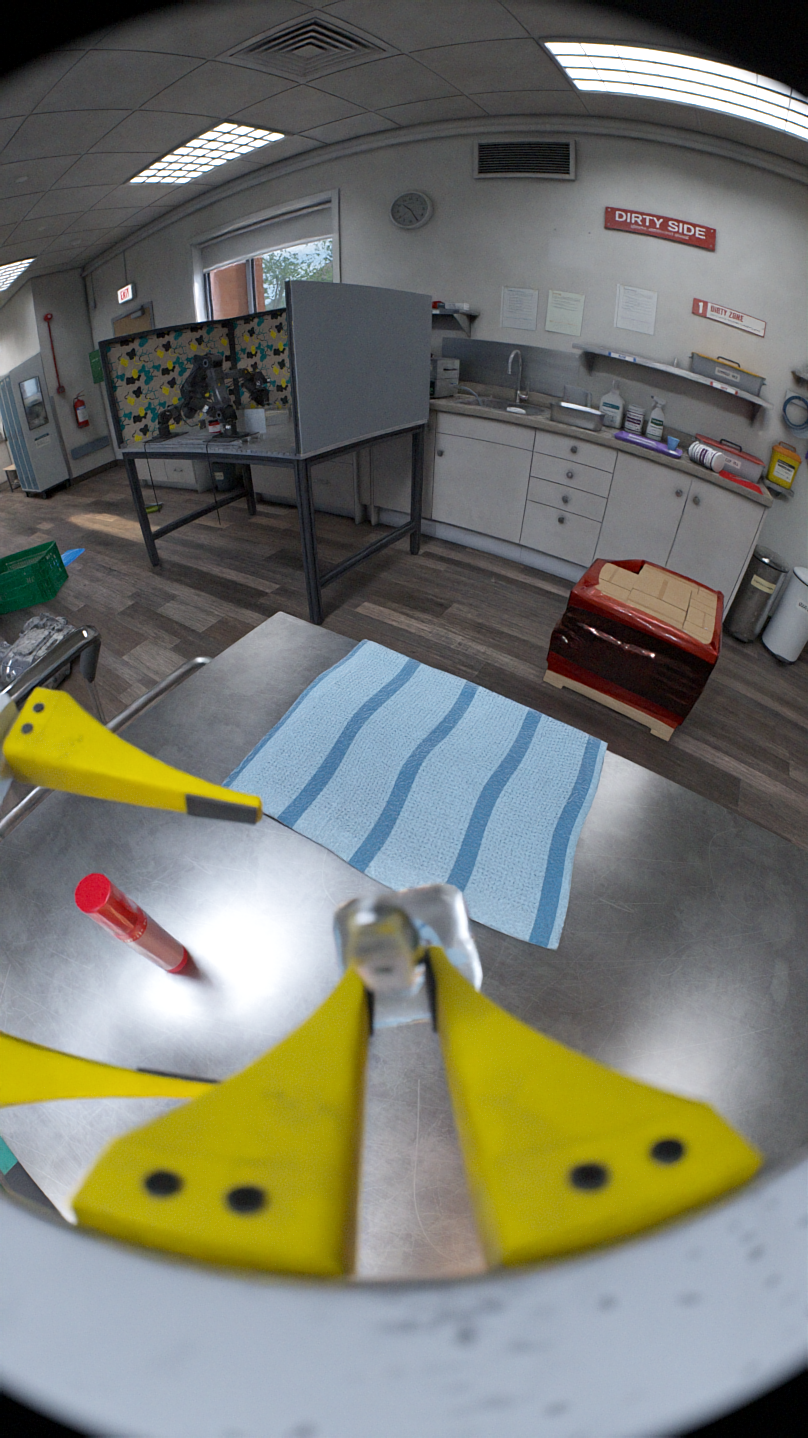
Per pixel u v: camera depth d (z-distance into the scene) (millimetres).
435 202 1579
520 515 2405
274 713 540
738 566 1821
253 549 2815
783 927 337
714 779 1565
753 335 1296
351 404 1622
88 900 240
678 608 1556
